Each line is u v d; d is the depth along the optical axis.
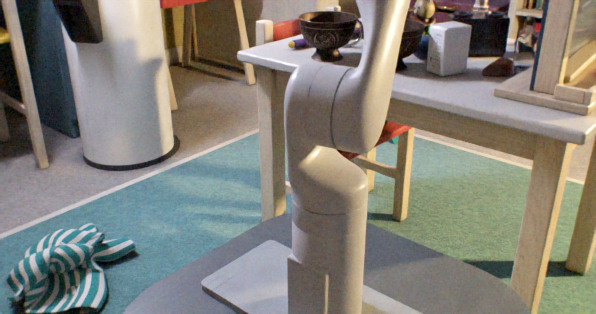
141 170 1.868
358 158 1.603
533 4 2.417
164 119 1.906
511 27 2.411
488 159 1.922
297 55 1.211
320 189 0.647
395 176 1.525
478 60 1.170
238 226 1.545
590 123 0.853
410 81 1.044
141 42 1.743
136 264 1.389
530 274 0.984
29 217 1.601
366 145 0.613
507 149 0.951
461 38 1.049
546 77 0.919
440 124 1.019
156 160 1.910
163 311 0.780
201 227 1.541
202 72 2.873
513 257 1.410
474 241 1.474
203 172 1.842
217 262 0.883
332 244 0.672
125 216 1.594
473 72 1.094
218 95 2.549
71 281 1.291
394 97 1.014
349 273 0.697
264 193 1.387
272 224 0.983
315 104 0.607
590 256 1.333
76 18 1.654
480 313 0.774
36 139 1.833
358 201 0.661
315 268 0.690
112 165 1.862
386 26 0.612
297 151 0.644
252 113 2.342
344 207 0.653
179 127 2.206
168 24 2.932
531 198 0.938
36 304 1.249
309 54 1.218
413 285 0.829
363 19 0.631
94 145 1.852
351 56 1.202
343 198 0.648
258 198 1.685
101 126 1.809
